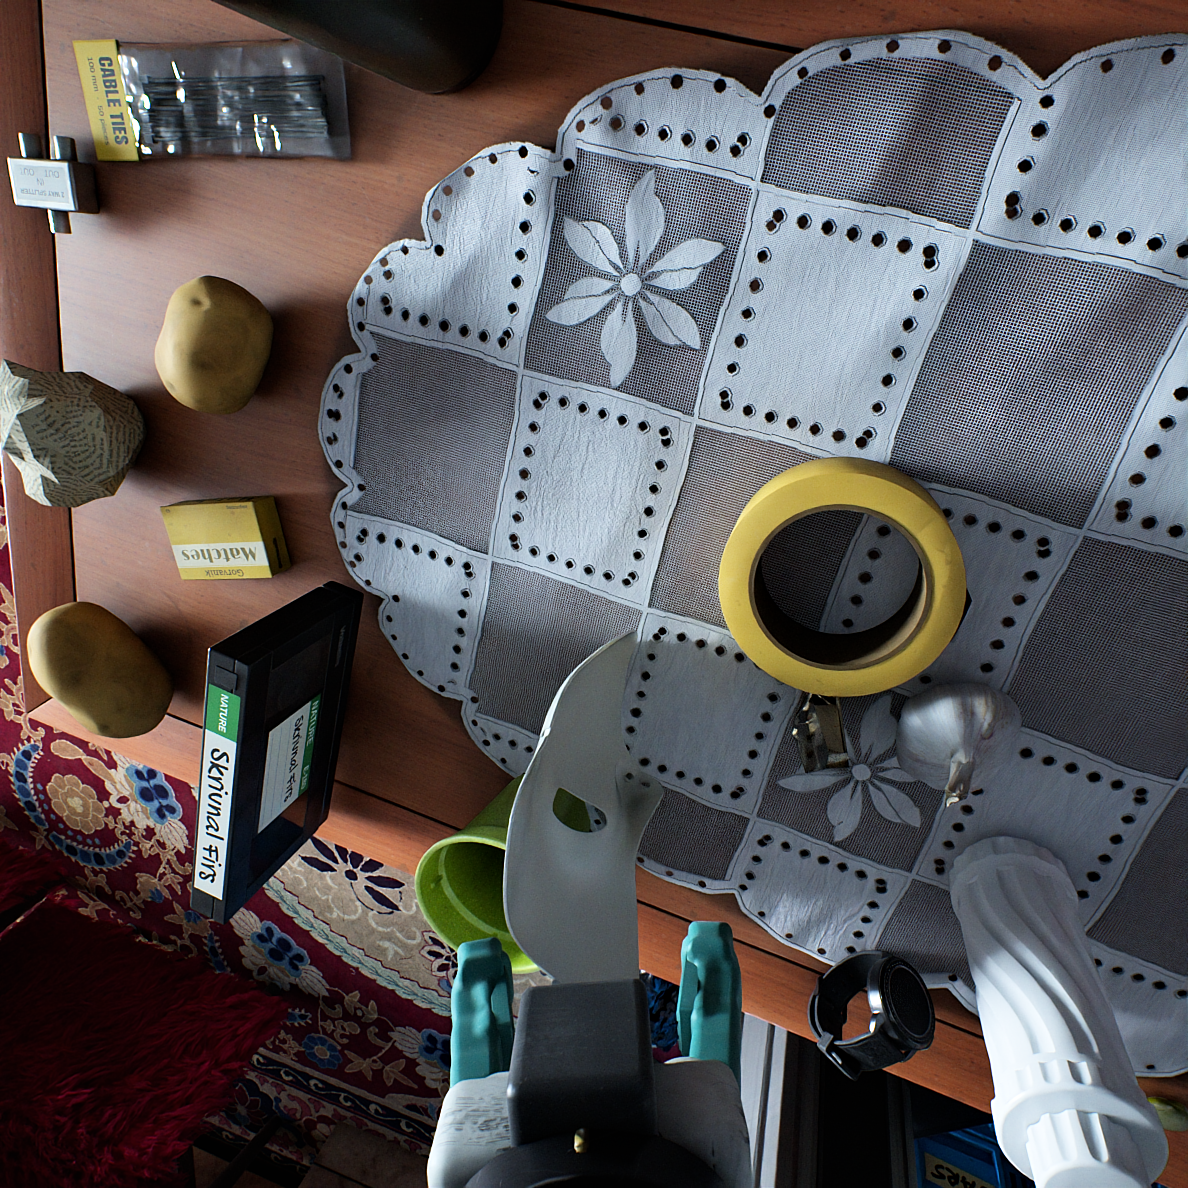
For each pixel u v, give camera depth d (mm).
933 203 333
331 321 429
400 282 407
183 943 1495
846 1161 639
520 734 485
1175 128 303
